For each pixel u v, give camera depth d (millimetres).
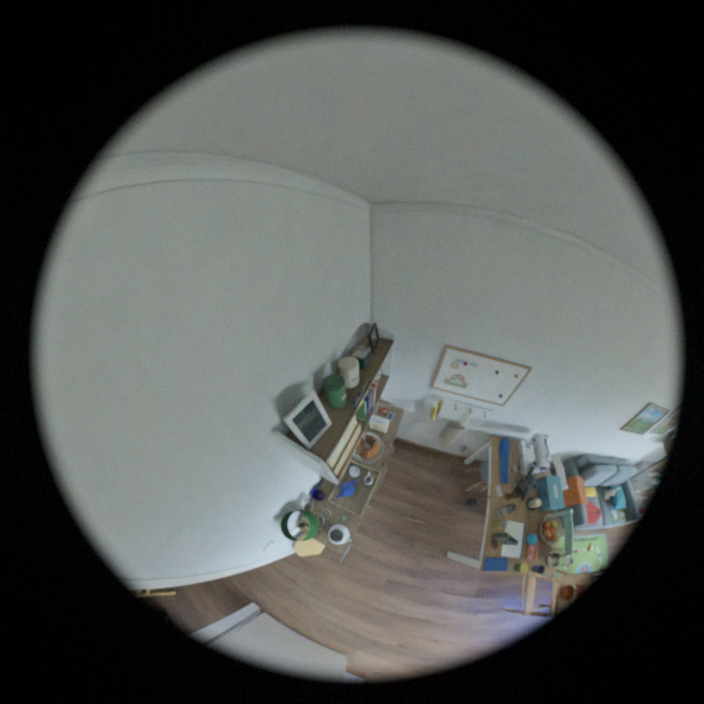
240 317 365
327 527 803
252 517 471
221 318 317
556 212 249
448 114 90
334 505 955
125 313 127
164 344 207
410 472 1790
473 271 764
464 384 1199
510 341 856
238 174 206
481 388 1141
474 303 861
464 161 212
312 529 618
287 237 415
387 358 1310
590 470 621
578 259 385
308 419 578
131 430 143
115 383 121
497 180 245
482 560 523
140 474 141
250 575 719
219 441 351
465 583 616
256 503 496
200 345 282
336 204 547
